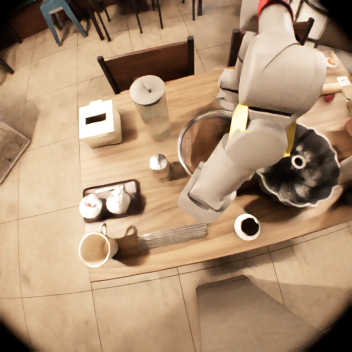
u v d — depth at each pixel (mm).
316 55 152
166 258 600
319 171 601
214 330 582
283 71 157
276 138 202
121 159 723
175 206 647
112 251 539
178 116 752
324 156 579
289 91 164
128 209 628
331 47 1054
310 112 694
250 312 645
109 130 661
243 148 223
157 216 643
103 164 726
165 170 601
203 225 607
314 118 684
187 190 356
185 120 742
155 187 675
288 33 179
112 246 542
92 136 667
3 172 1562
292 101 170
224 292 954
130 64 754
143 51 709
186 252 599
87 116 691
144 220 644
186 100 770
